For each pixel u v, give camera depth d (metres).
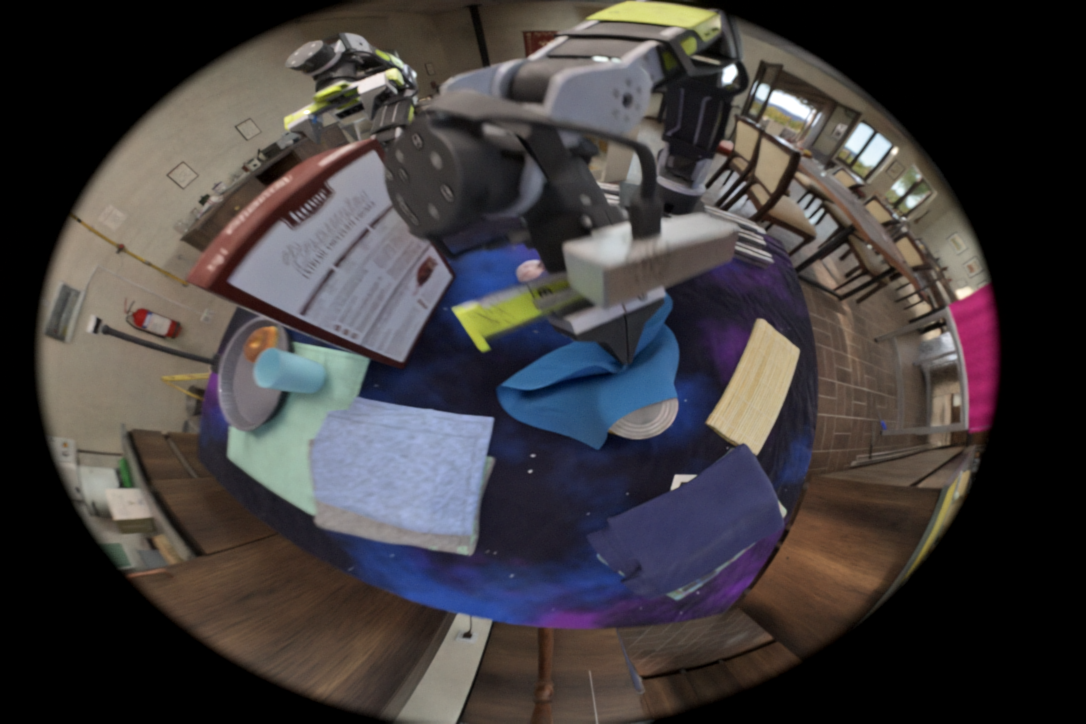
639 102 0.061
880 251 0.357
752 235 0.356
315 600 0.207
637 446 0.295
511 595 0.227
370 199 0.170
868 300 0.987
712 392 0.305
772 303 0.338
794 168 0.426
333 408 0.341
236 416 0.335
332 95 0.106
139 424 0.474
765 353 0.304
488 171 0.074
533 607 0.214
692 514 0.237
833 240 0.643
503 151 0.073
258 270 0.113
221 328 1.233
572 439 0.305
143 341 0.178
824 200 0.936
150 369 0.625
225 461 0.321
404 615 0.267
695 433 0.291
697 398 0.305
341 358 0.366
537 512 0.277
